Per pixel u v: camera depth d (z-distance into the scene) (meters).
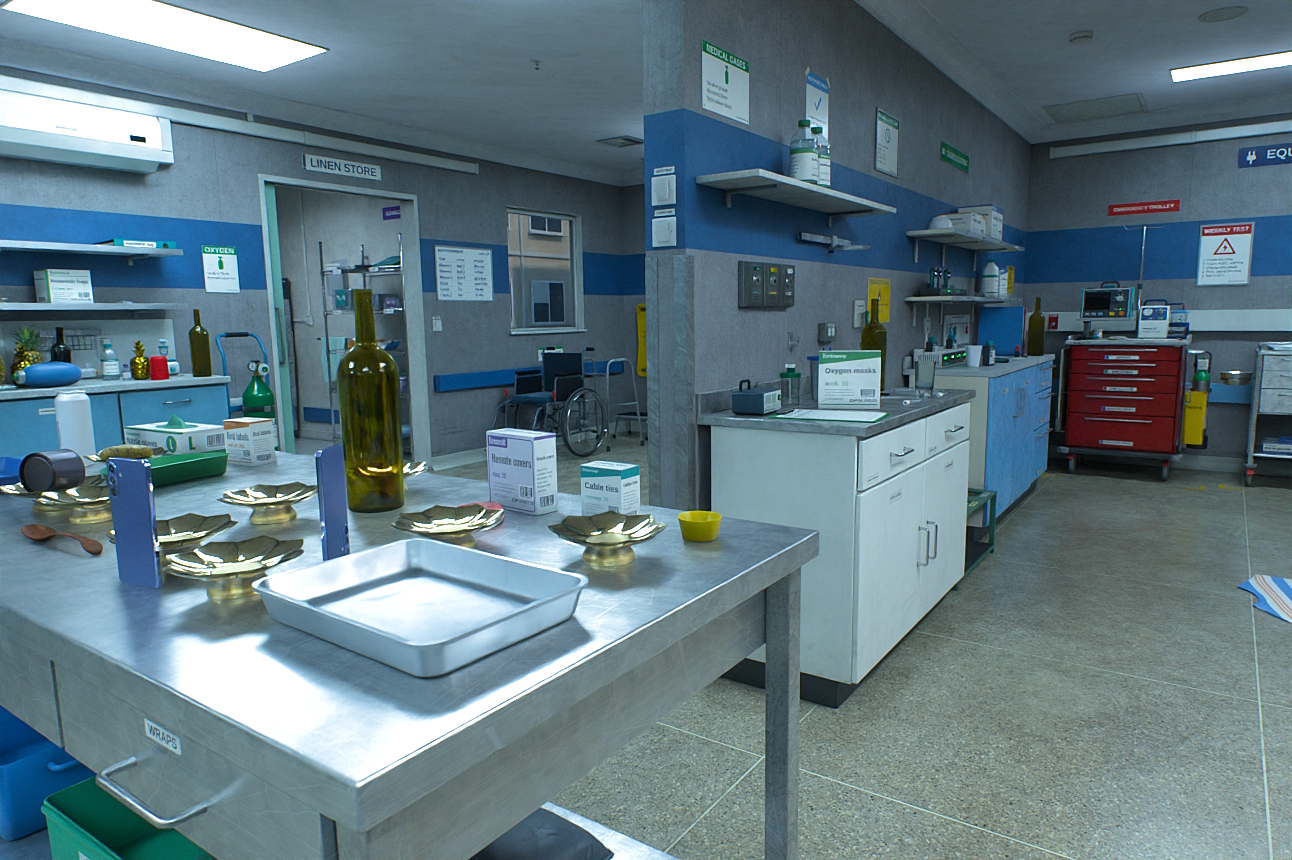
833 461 2.378
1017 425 4.581
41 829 1.523
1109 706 2.487
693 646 1.054
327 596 0.947
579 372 6.929
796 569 1.204
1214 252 5.878
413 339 6.406
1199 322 5.944
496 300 6.985
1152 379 5.561
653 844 1.873
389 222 7.222
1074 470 6.028
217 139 4.992
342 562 0.972
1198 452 6.090
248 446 1.822
